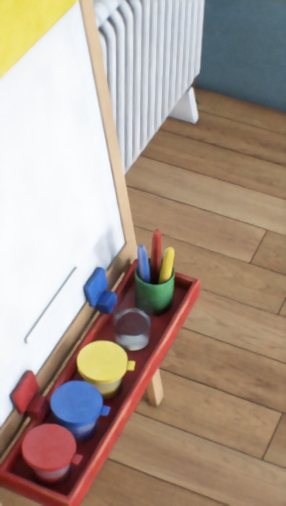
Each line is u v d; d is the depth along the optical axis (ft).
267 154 9.146
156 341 5.696
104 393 5.340
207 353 7.441
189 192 8.748
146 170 8.956
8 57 4.278
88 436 5.179
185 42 8.485
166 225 8.441
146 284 5.640
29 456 4.845
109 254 5.817
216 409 7.070
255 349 7.473
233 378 7.273
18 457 5.072
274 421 6.998
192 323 7.653
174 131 9.373
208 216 8.528
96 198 5.481
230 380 7.259
